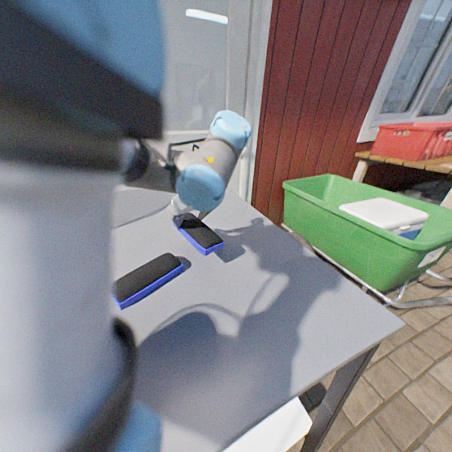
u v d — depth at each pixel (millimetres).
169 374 307
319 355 336
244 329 367
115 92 70
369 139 1891
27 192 67
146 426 131
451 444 879
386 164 2204
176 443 252
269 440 675
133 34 76
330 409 571
